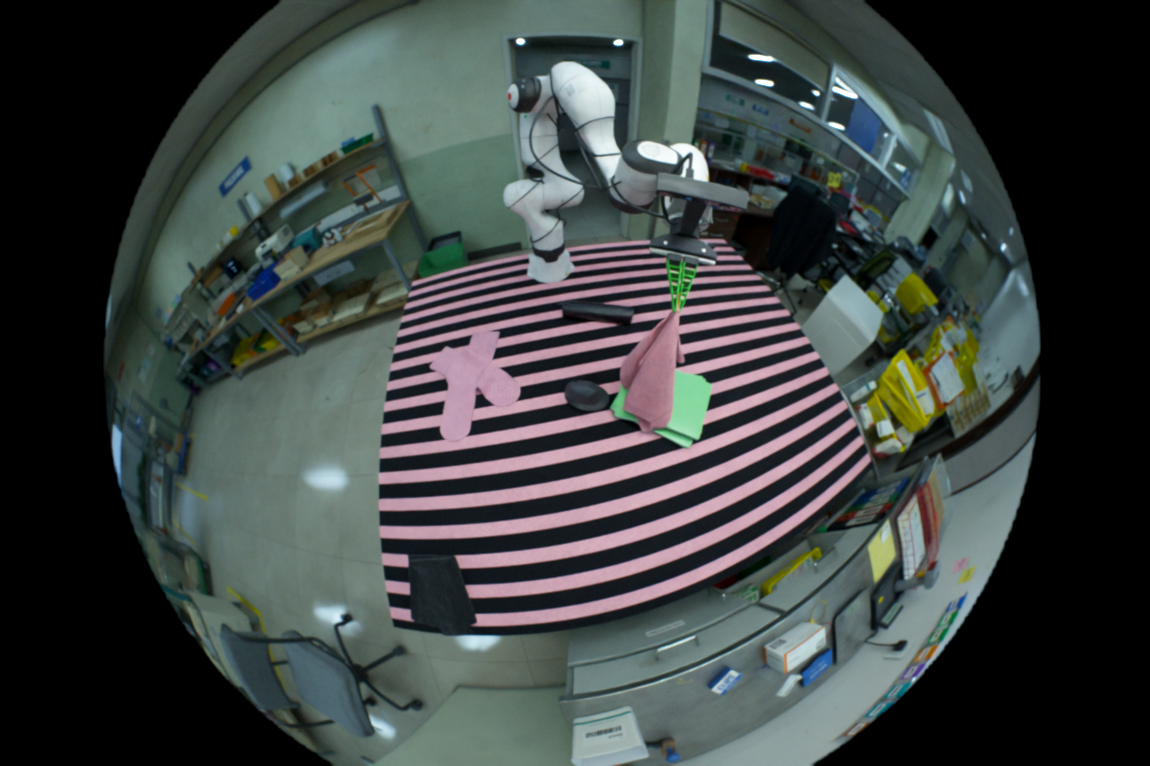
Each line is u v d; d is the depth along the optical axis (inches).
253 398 64.18
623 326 33.31
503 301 36.49
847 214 88.29
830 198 74.24
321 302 71.26
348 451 55.81
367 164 53.48
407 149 55.30
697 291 37.12
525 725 14.54
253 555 29.14
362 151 49.05
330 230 63.23
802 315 80.46
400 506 21.26
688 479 22.74
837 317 37.88
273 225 50.07
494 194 78.74
